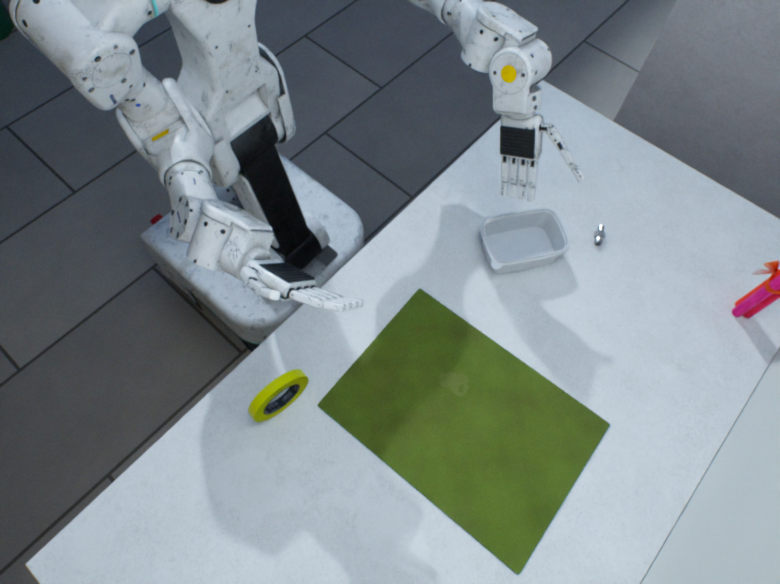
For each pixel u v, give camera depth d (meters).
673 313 1.209
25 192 2.198
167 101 1.023
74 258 2.067
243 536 0.989
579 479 1.046
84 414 1.804
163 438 1.064
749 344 1.180
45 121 2.368
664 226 1.314
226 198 1.790
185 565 0.966
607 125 1.456
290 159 2.304
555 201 1.340
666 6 2.802
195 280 1.615
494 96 1.003
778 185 1.655
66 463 1.733
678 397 1.123
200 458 1.048
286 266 0.858
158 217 1.735
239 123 1.162
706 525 0.906
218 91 1.031
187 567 0.965
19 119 2.369
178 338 1.931
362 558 0.977
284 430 1.075
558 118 1.464
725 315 1.210
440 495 1.024
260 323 1.561
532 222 1.286
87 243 2.098
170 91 1.019
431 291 1.221
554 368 1.146
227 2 0.898
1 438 1.764
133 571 0.960
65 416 1.800
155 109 1.014
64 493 1.693
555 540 0.997
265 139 1.237
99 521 0.995
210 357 1.901
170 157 0.987
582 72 2.575
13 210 2.158
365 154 2.325
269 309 1.576
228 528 0.994
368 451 1.061
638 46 2.663
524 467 1.050
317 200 1.753
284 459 1.051
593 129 1.449
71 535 0.984
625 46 2.662
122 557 0.970
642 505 1.027
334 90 2.489
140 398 1.831
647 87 1.732
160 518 1.000
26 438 1.766
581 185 1.364
